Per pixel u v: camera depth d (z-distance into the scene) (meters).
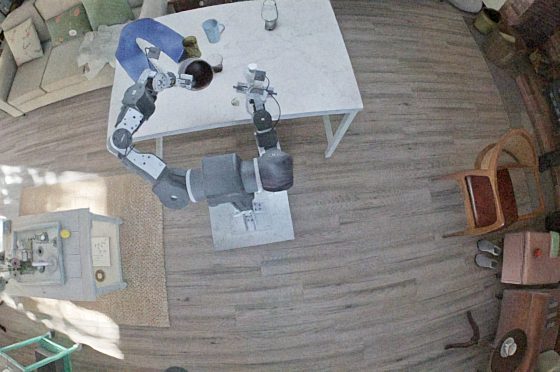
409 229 1.901
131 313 1.740
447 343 1.705
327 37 1.296
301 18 1.324
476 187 1.518
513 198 1.490
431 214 1.926
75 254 1.361
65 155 2.010
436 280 1.818
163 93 1.219
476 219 1.500
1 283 0.875
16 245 1.321
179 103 1.206
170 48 1.277
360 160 2.010
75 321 1.711
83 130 2.060
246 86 0.980
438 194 1.959
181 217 1.910
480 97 2.169
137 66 1.255
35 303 1.708
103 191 1.932
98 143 2.032
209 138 2.038
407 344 1.715
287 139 2.039
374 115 2.092
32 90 1.691
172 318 1.754
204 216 1.914
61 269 1.299
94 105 2.112
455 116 2.112
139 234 1.867
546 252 1.456
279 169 0.719
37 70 1.719
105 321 1.715
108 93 2.136
